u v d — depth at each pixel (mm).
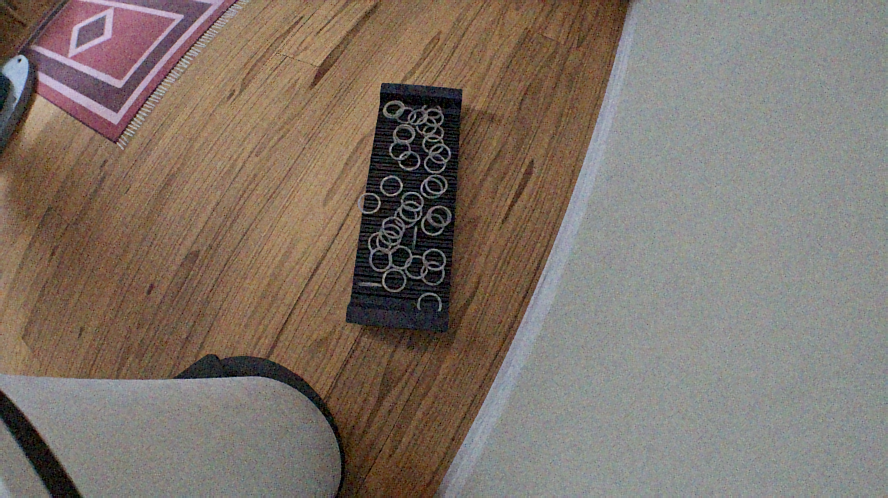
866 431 63
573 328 454
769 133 193
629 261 377
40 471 108
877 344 73
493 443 515
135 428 208
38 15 1029
